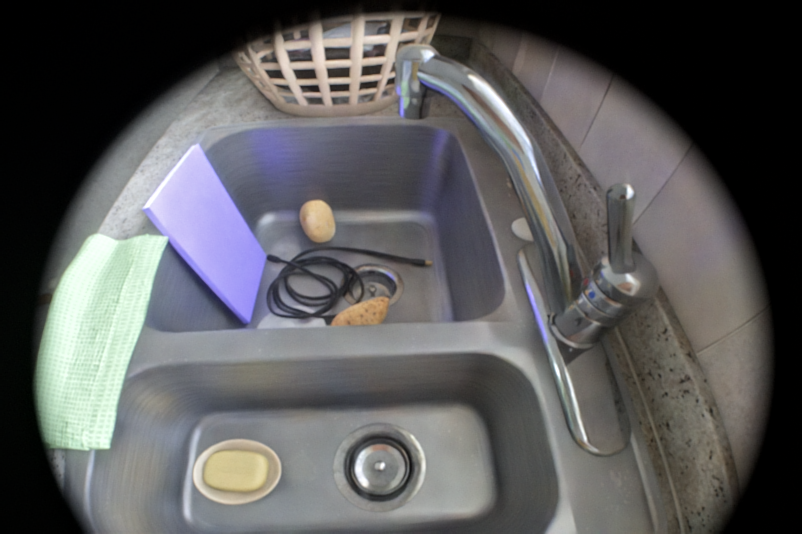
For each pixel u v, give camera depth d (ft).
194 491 1.174
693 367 0.768
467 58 2.193
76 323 0.912
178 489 1.135
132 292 1.001
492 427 1.277
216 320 1.526
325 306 1.698
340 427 1.329
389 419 1.354
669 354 0.829
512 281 1.108
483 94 0.598
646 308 0.905
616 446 0.825
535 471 0.935
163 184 1.091
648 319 0.900
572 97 1.157
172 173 1.137
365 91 1.454
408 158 1.776
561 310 0.896
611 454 0.825
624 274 0.691
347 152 1.714
